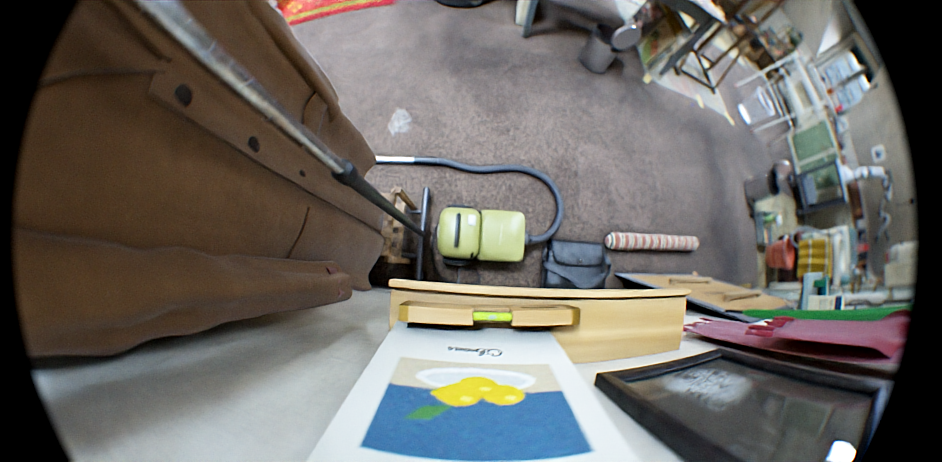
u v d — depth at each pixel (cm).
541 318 30.1
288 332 35.1
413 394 19.0
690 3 65.3
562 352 27.3
